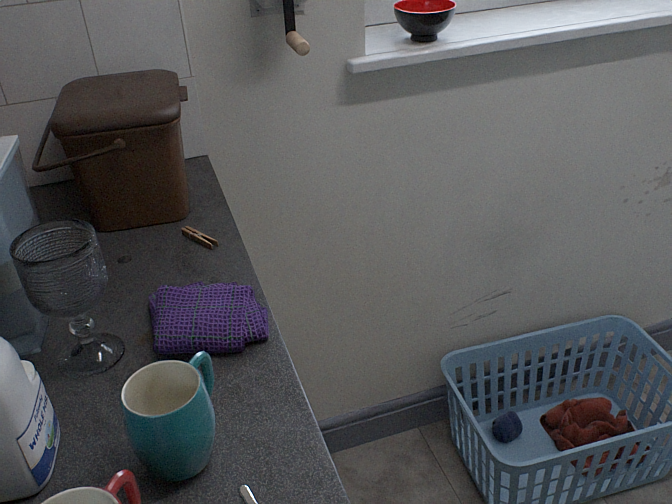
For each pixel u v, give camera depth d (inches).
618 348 76.98
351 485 66.61
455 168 56.91
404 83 51.17
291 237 55.11
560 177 61.32
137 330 32.29
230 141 49.01
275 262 55.88
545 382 72.48
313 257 56.90
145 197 39.26
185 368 24.78
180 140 38.99
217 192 43.79
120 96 38.22
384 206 56.55
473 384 71.81
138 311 33.54
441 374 70.16
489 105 54.73
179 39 43.81
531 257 65.49
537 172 60.11
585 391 74.87
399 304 62.99
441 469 67.72
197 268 36.50
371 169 54.22
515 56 53.13
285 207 53.44
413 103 52.33
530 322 70.49
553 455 56.09
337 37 47.56
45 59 41.80
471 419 59.79
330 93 49.61
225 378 29.26
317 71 48.39
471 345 69.33
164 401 25.97
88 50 42.35
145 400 25.35
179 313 30.69
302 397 28.10
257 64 46.69
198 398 23.36
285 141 50.44
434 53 49.38
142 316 33.19
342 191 54.41
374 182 54.97
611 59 56.32
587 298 71.51
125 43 42.85
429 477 66.98
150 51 43.61
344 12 46.79
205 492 24.35
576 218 64.73
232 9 44.23
